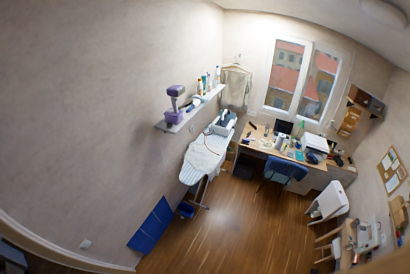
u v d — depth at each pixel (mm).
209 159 1546
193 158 1557
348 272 114
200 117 1897
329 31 1049
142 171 1100
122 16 518
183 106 1268
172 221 1820
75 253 527
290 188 2034
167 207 1663
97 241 724
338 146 1807
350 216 1234
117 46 585
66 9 259
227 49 1892
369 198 972
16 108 233
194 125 1795
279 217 1791
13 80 190
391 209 450
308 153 1632
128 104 800
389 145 803
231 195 2154
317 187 1962
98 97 599
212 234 1680
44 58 285
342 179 1623
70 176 531
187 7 917
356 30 588
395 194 511
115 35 543
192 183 1318
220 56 1916
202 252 1484
